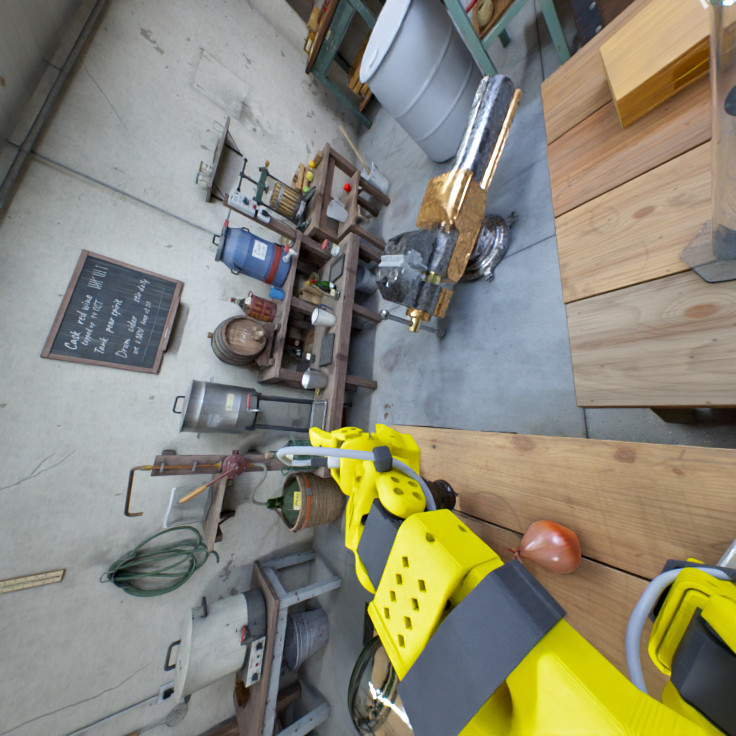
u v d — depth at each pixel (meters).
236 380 2.011
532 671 0.068
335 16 2.246
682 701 0.111
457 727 0.071
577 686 0.063
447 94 1.438
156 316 1.740
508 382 1.160
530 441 0.301
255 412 1.650
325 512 1.725
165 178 1.897
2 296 1.358
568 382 0.980
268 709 1.436
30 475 1.335
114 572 1.393
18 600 1.262
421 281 1.265
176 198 1.925
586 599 0.238
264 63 2.571
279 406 2.197
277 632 1.516
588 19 1.048
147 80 1.912
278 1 2.549
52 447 1.393
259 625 1.487
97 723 1.351
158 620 1.559
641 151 0.321
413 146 2.210
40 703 1.260
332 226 2.836
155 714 1.497
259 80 2.509
